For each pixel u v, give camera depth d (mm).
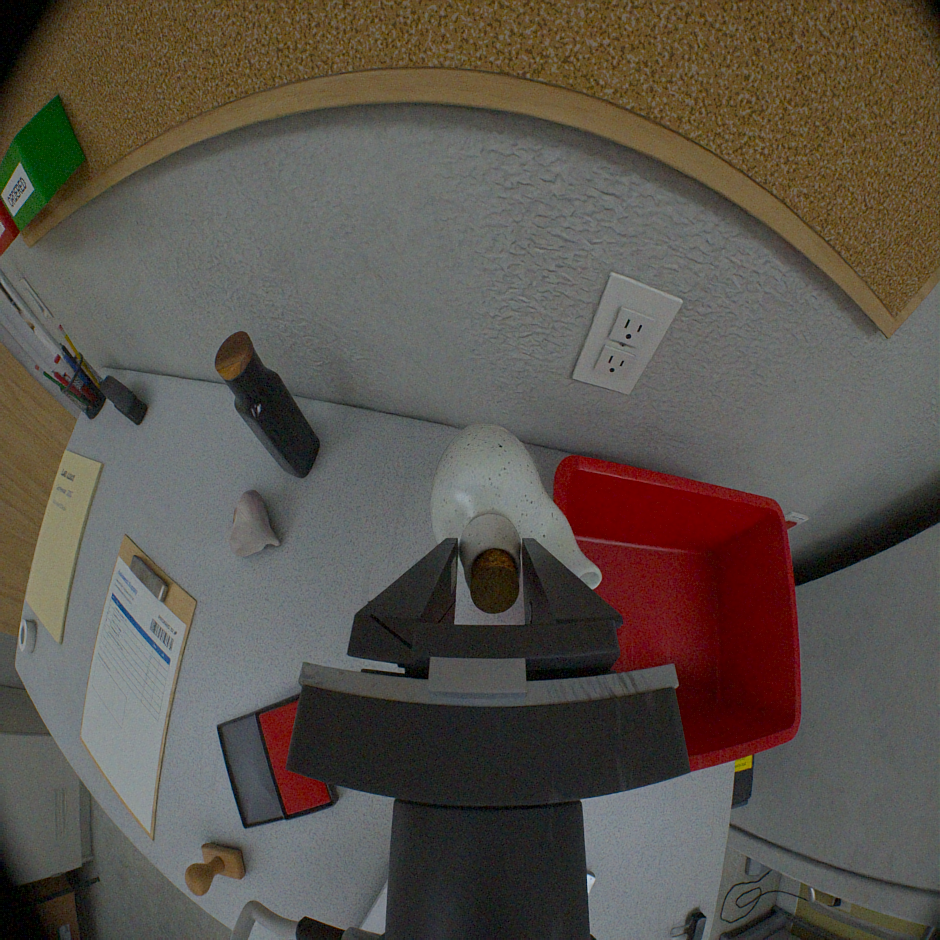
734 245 178
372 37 109
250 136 155
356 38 108
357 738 60
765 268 180
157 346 365
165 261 236
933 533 230
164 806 206
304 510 376
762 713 257
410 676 82
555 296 258
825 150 91
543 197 194
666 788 295
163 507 346
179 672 277
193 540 339
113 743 207
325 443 410
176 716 256
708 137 122
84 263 204
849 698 352
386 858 250
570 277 241
